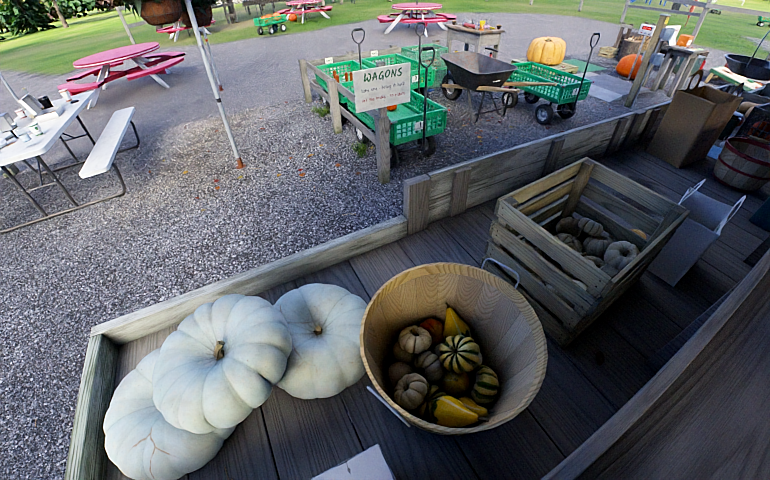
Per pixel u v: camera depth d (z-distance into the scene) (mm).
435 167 2994
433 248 1110
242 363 565
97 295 1922
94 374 693
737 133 1697
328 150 3313
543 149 1273
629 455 317
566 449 623
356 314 787
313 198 2676
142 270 2093
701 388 364
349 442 659
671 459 308
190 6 2139
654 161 1541
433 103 2828
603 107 4195
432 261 1064
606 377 736
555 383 736
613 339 813
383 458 432
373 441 660
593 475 306
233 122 4056
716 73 5148
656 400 359
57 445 1239
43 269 2108
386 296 714
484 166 1156
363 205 2578
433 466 618
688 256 865
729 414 335
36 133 2263
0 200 2908
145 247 2271
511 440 647
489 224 1195
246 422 690
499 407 631
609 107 4194
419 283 762
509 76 3531
